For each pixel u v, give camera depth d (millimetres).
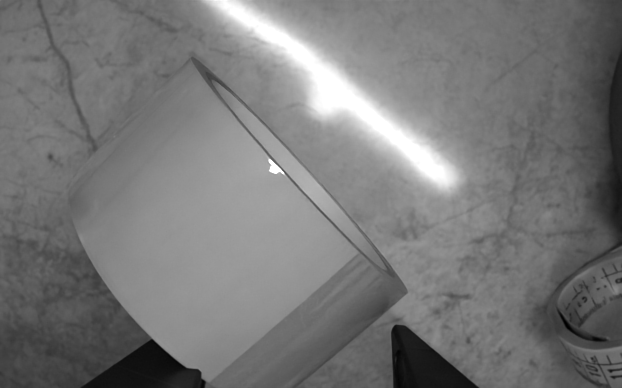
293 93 204
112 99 204
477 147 207
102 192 126
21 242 211
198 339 119
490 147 207
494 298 215
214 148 117
